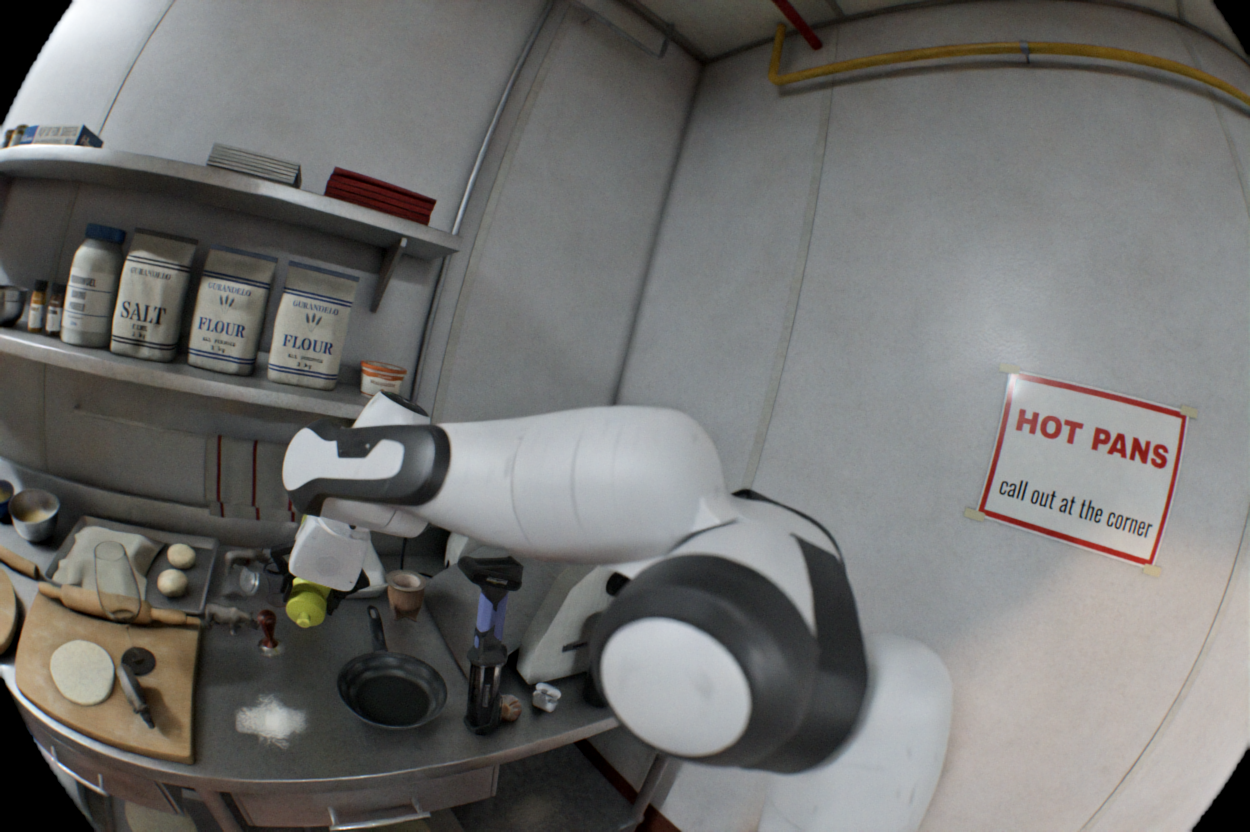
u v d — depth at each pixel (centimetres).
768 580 17.5
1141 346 48.1
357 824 37.7
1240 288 26.4
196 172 46.4
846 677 15.7
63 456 42.7
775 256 116.4
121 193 45.6
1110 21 36.9
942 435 79.2
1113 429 51.8
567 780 113.8
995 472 69.4
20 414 28.9
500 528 27.8
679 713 14.4
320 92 74.6
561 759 123.3
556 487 25.3
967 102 75.7
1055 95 57.5
